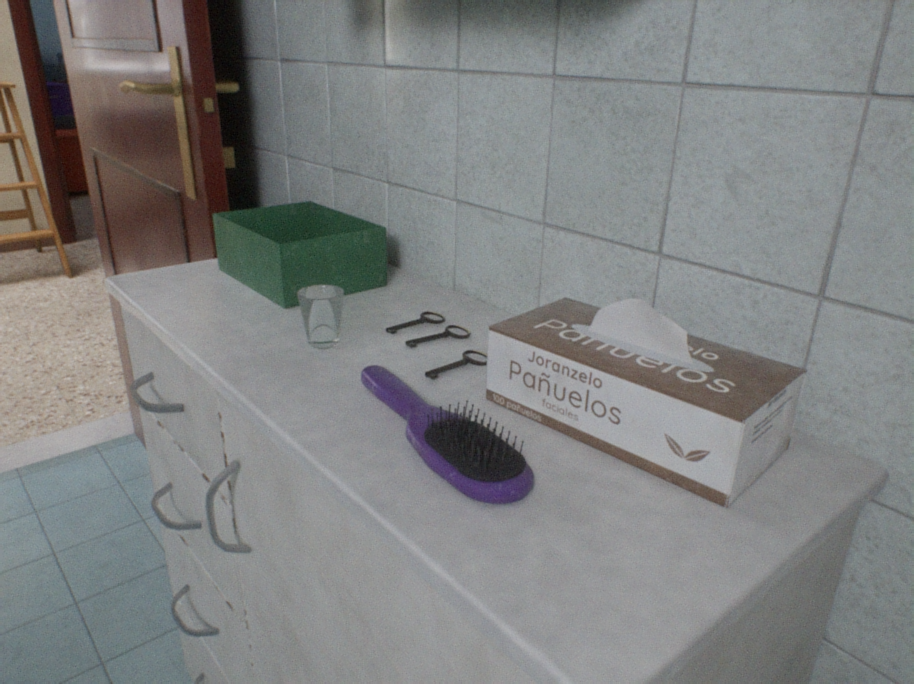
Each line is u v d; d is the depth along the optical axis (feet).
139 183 4.569
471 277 2.921
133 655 4.420
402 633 1.683
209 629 3.128
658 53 2.017
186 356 2.387
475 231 2.831
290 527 2.110
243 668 2.967
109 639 4.534
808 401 1.918
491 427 1.929
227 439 2.382
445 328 2.546
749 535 1.519
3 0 11.515
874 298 1.724
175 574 3.597
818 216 1.781
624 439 1.755
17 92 12.029
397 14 2.885
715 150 1.953
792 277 1.870
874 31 1.589
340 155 3.492
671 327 1.775
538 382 1.909
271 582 2.383
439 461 1.670
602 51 2.162
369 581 1.759
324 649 2.134
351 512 1.650
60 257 11.334
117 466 6.374
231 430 2.325
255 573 2.503
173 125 3.740
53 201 12.864
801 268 1.846
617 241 2.291
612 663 1.194
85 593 4.906
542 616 1.290
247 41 3.972
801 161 1.781
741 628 1.529
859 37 1.615
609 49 2.140
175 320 2.620
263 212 3.254
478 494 1.574
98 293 10.703
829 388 1.864
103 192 5.500
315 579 2.051
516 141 2.536
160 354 2.793
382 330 2.569
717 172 1.964
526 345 1.907
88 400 7.527
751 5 1.784
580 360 1.789
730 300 2.028
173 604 3.267
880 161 1.642
